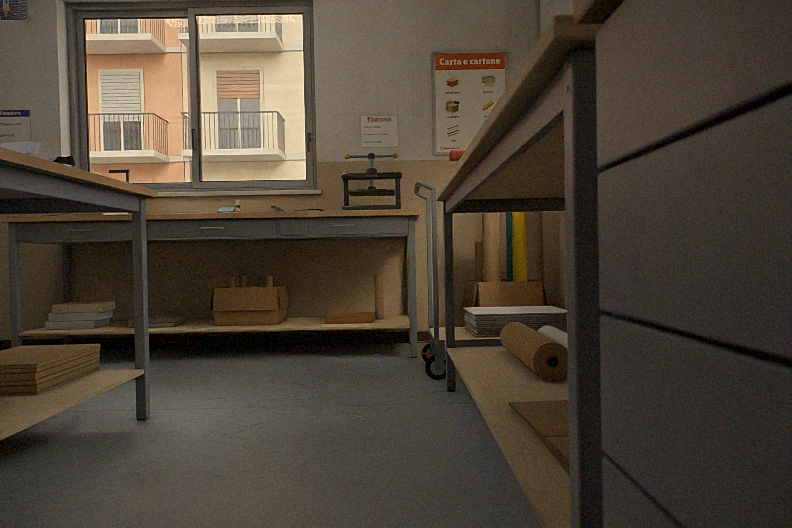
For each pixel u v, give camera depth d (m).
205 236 3.492
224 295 3.628
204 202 4.118
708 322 0.413
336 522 1.353
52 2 4.102
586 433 0.719
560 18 0.683
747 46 0.363
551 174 1.848
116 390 2.789
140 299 2.246
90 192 1.886
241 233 3.492
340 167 4.116
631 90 0.538
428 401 2.455
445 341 2.652
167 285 4.124
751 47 0.359
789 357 0.332
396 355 3.610
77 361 2.094
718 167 0.397
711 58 0.404
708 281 0.412
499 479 1.592
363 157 3.839
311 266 4.124
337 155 4.117
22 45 4.105
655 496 0.505
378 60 4.109
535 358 1.894
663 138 0.479
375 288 3.858
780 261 0.336
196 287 4.125
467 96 4.103
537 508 0.956
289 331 4.129
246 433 2.056
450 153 1.739
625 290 0.560
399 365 3.277
